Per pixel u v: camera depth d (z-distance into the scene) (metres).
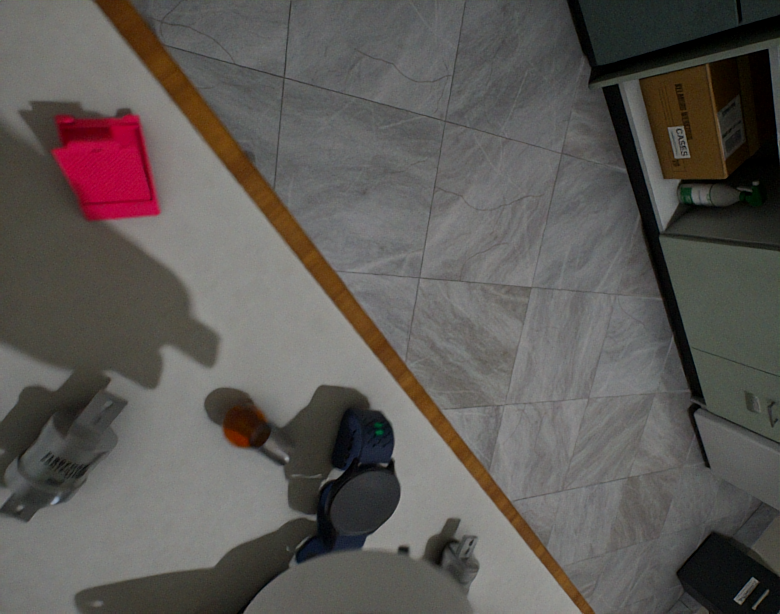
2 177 0.168
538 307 1.557
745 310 1.494
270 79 1.005
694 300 1.652
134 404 0.211
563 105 1.365
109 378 0.204
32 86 0.165
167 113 0.185
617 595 2.407
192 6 0.908
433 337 1.401
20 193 0.172
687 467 2.341
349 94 1.088
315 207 1.131
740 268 1.396
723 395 1.901
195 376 0.220
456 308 1.408
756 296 1.420
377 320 1.299
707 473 2.457
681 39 1.082
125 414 0.211
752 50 0.986
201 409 0.226
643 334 1.858
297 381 0.244
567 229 1.514
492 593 0.377
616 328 1.772
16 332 0.184
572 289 1.604
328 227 1.160
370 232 1.213
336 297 0.242
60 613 0.224
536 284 1.523
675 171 1.435
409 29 1.105
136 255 0.194
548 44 1.284
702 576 2.551
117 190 0.176
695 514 2.534
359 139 1.129
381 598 0.108
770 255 1.285
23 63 0.162
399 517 0.306
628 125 1.424
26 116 0.166
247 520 0.255
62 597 0.222
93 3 0.166
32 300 0.183
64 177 0.176
